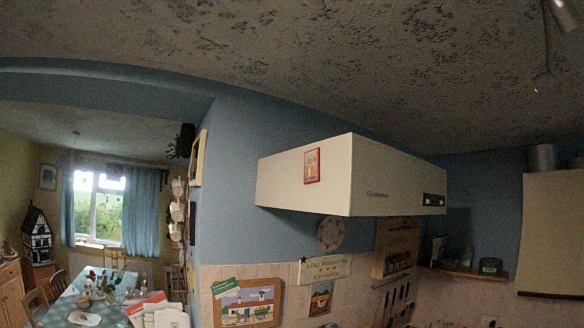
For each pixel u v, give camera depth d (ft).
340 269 3.532
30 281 4.315
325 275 3.357
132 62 1.978
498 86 1.782
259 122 2.975
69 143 6.297
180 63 2.188
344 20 1.516
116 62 1.896
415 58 1.833
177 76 2.376
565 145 2.222
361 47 1.850
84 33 1.229
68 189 7.228
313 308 3.172
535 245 2.250
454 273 3.910
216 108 2.659
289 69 2.392
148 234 9.667
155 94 2.457
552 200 2.070
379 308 4.199
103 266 8.055
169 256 10.483
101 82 1.905
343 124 3.816
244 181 2.825
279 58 2.177
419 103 2.782
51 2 0.644
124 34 1.469
